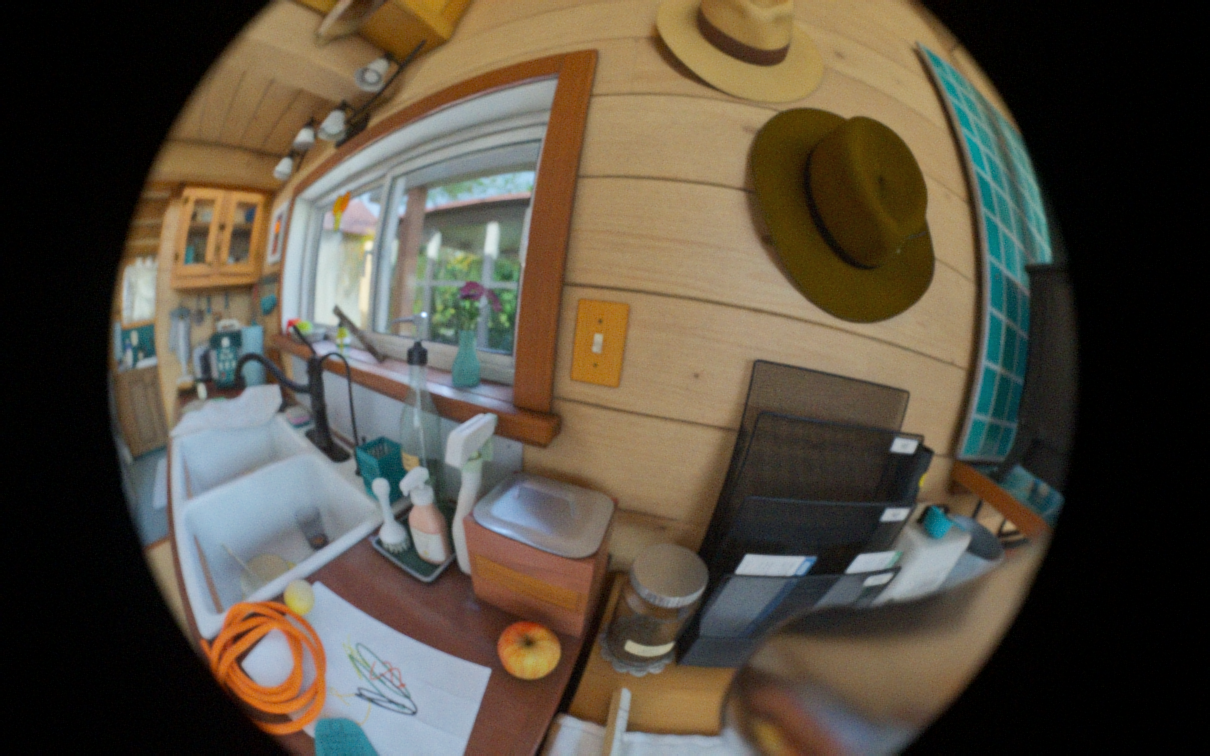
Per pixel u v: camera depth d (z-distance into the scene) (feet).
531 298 1.339
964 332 0.743
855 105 0.730
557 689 0.670
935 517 0.596
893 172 0.575
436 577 1.103
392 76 1.210
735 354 1.197
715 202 1.108
